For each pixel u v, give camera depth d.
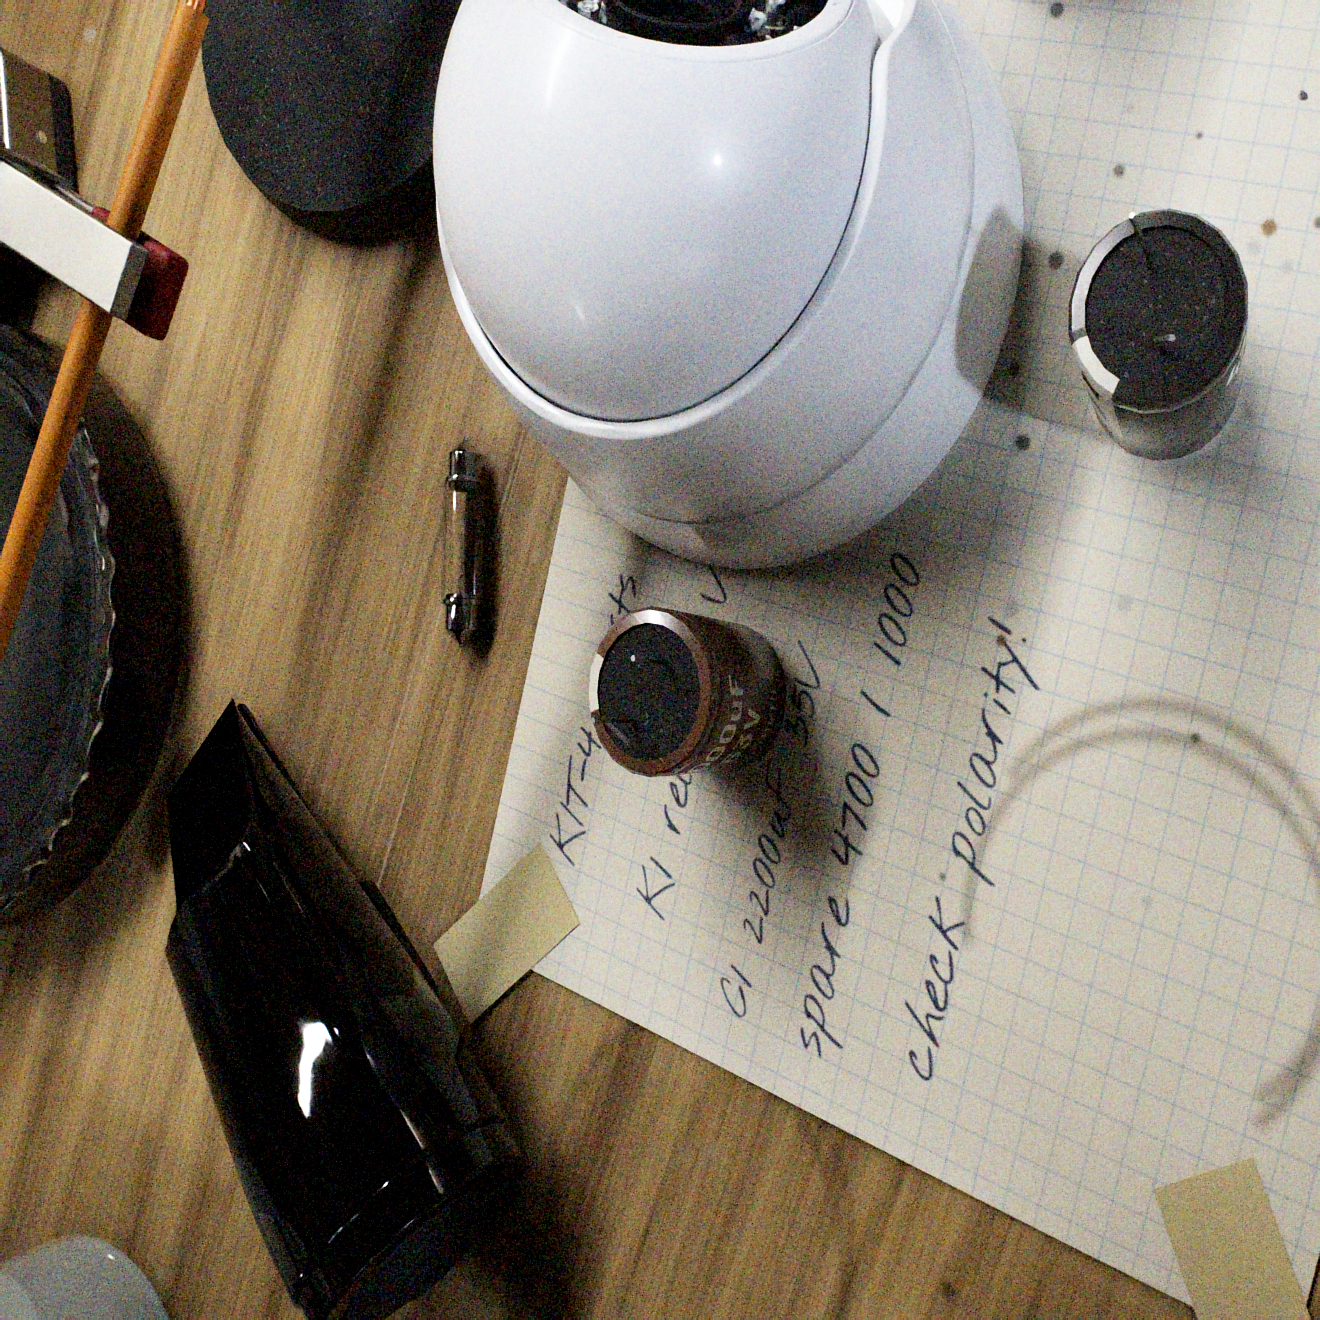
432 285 0.250
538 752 0.234
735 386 0.167
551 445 0.189
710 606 0.220
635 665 0.187
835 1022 0.207
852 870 0.207
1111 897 0.189
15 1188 0.290
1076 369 0.195
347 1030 0.210
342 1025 0.211
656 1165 0.221
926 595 0.203
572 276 0.157
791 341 0.164
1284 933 0.179
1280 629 0.181
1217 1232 0.181
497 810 0.238
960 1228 0.198
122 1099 0.276
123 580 0.256
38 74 0.289
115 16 0.292
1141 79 0.193
